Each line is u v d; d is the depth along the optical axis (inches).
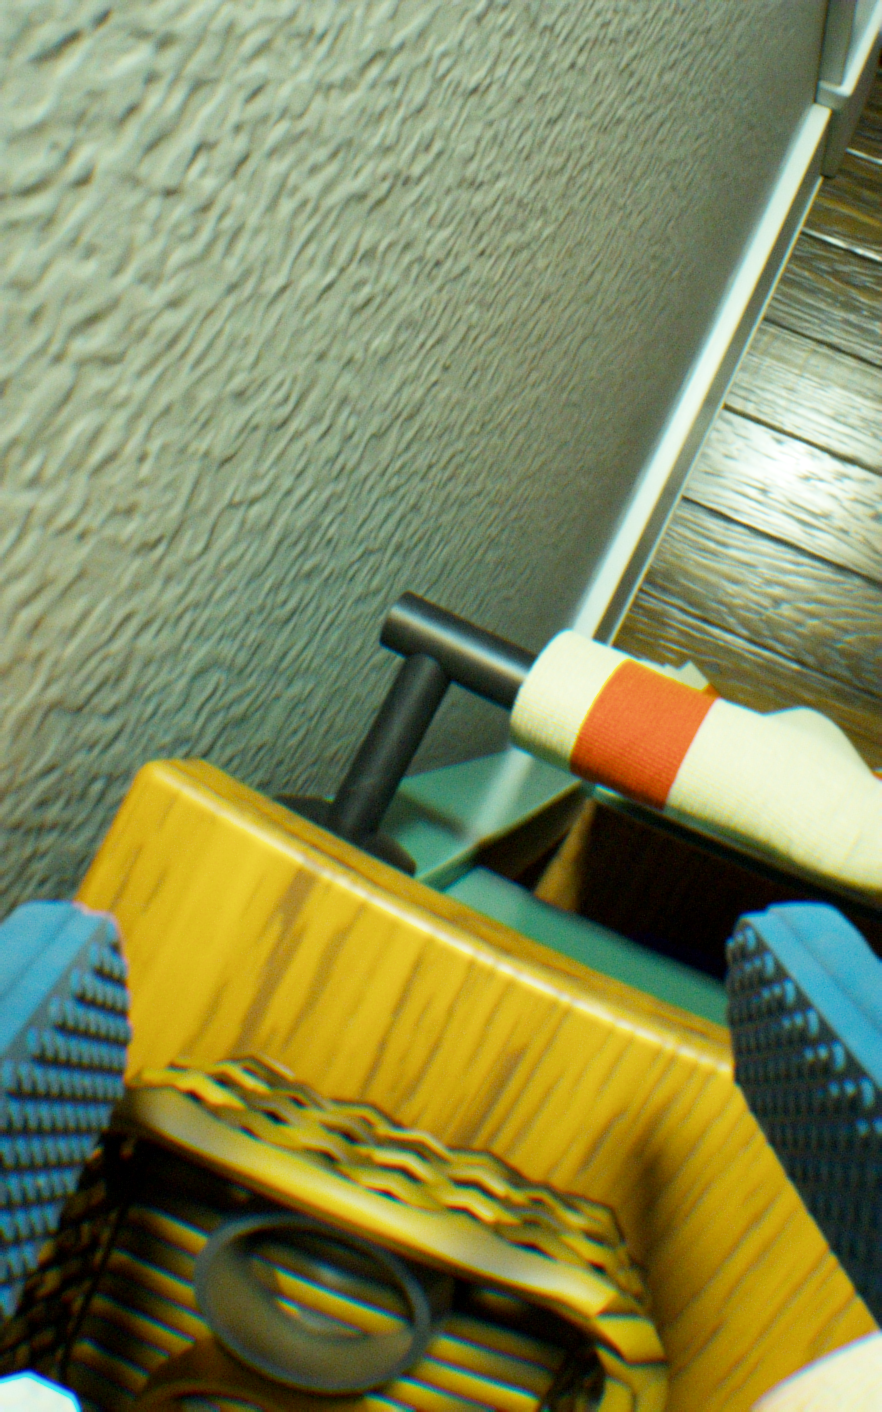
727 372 40.52
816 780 11.64
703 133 24.88
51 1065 3.97
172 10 7.65
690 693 12.49
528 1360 6.80
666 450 36.74
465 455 17.76
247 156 9.17
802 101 37.43
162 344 9.03
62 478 8.40
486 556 21.52
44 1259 6.54
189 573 10.84
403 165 11.88
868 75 41.88
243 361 10.33
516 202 15.49
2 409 7.49
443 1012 8.20
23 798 9.37
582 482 27.44
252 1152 6.07
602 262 21.01
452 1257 5.61
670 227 25.41
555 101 15.39
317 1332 6.94
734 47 24.53
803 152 39.31
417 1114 7.93
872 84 44.93
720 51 23.42
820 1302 6.90
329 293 11.42
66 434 8.26
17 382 7.54
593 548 33.02
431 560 18.26
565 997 8.16
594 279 20.94
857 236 43.79
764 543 40.64
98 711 10.11
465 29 12.00
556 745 12.17
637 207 21.88
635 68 18.26
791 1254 7.11
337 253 11.26
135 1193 7.61
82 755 10.11
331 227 10.94
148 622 10.42
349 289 11.80
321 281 11.17
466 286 14.94
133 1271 7.35
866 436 41.35
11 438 7.68
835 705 38.47
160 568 10.28
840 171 44.70
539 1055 8.00
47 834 9.97
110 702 10.27
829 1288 6.94
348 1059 8.15
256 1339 6.50
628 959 14.24
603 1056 7.94
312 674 15.14
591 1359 6.31
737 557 40.61
